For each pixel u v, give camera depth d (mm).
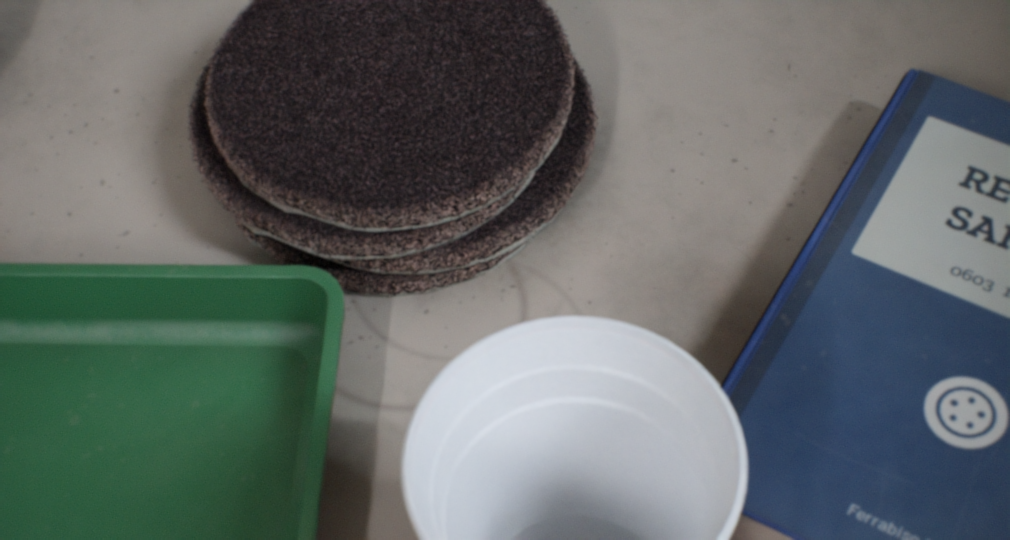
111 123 579
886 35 591
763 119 569
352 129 520
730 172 554
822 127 565
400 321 521
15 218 553
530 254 536
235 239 544
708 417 376
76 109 584
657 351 382
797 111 570
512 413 401
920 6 600
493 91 529
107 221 551
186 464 489
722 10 603
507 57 537
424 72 533
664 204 547
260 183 508
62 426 499
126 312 515
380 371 509
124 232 548
